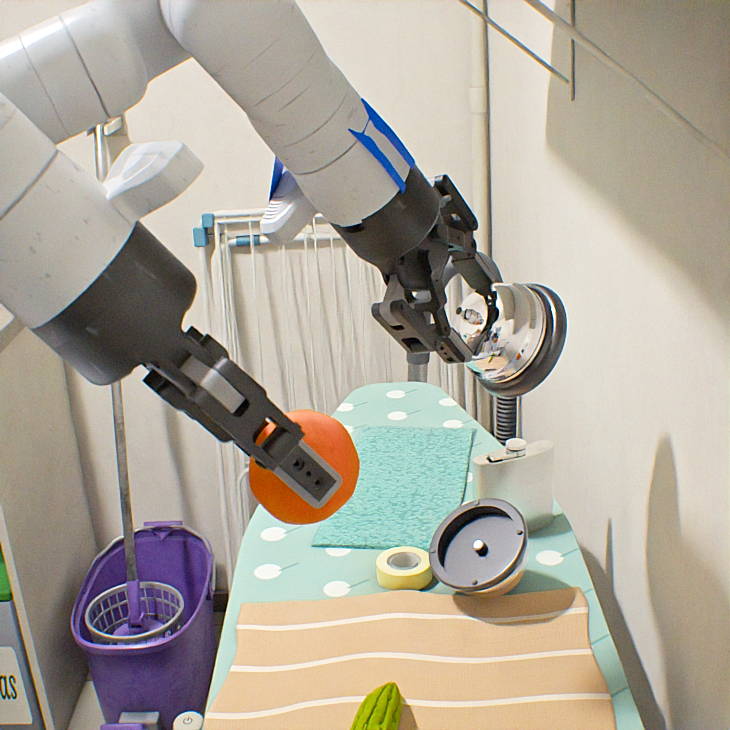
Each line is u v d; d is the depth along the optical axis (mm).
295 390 2267
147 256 470
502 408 1776
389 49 1996
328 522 1111
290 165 674
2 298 458
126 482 2013
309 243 2143
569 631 904
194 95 2027
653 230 866
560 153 1282
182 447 2318
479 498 1038
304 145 652
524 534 918
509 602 952
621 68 585
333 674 866
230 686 856
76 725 2092
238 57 586
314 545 1067
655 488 902
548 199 1394
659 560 897
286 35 594
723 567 718
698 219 739
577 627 908
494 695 829
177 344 475
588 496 1217
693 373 774
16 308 459
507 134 1777
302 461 508
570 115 1200
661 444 876
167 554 2352
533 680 844
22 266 441
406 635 913
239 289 2180
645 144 873
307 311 2199
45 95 567
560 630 906
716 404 721
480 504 966
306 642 912
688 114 745
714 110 686
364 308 2197
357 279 2173
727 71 654
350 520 1111
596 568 1184
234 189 2099
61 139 597
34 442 2007
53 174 444
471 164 2082
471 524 973
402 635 913
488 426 2258
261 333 2217
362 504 1144
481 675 854
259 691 849
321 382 2260
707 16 684
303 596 982
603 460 1122
